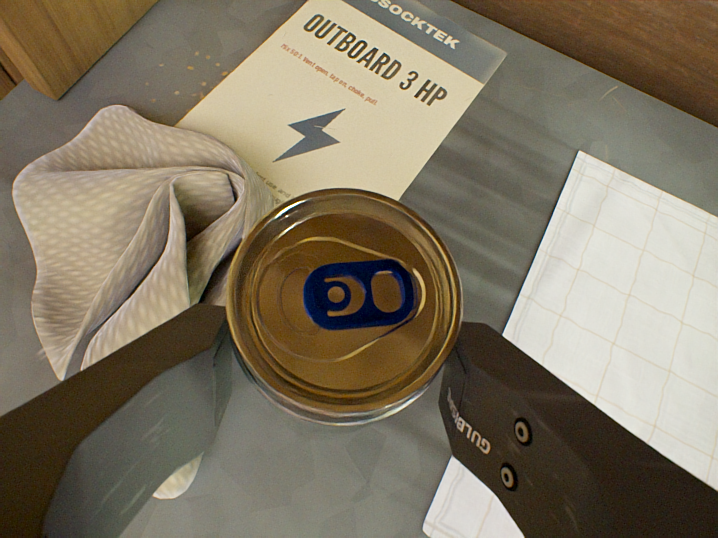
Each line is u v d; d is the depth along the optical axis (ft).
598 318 0.942
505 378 0.325
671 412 0.890
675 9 1.074
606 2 1.120
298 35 1.104
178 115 1.008
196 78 1.046
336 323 0.360
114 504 0.272
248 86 1.037
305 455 0.801
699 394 0.907
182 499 0.759
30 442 0.233
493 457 0.334
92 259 0.839
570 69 1.173
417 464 0.814
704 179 1.097
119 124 0.924
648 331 0.942
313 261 0.381
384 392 0.355
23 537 0.187
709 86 1.164
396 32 1.141
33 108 0.978
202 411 0.337
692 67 1.145
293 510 0.770
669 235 1.026
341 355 0.357
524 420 0.302
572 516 0.264
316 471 0.794
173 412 0.313
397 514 0.784
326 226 0.391
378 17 1.152
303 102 1.038
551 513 0.281
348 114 1.040
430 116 1.062
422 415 0.844
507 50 1.173
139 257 0.760
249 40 1.099
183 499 0.759
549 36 1.255
